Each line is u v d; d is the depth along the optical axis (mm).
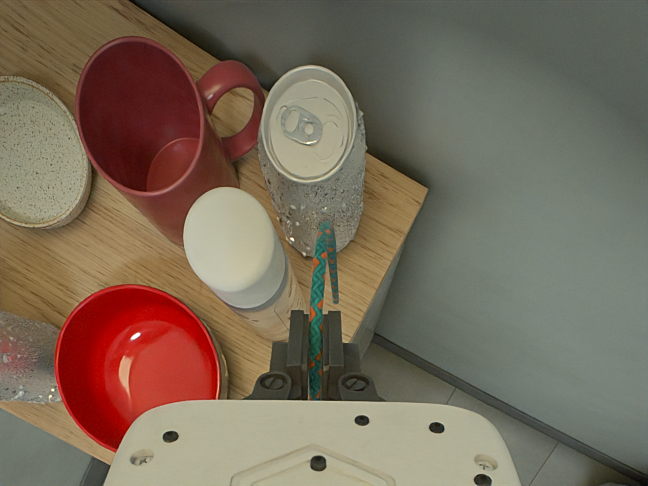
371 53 303
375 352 1237
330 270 286
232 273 246
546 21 231
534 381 811
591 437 1020
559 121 277
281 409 122
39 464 1023
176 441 115
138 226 410
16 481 981
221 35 373
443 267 543
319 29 310
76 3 389
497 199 371
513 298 527
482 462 113
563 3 221
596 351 555
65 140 397
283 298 304
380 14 275
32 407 443
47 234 417
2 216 396
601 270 393
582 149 287
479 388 1116
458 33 259
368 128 374
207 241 245
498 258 457
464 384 1128
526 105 278
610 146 276
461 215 419
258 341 417
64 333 366
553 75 253
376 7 272
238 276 246
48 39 394
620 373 585
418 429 118
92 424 388
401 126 350
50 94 379
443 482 106
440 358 1017
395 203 391
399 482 105
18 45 397
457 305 640
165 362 419
